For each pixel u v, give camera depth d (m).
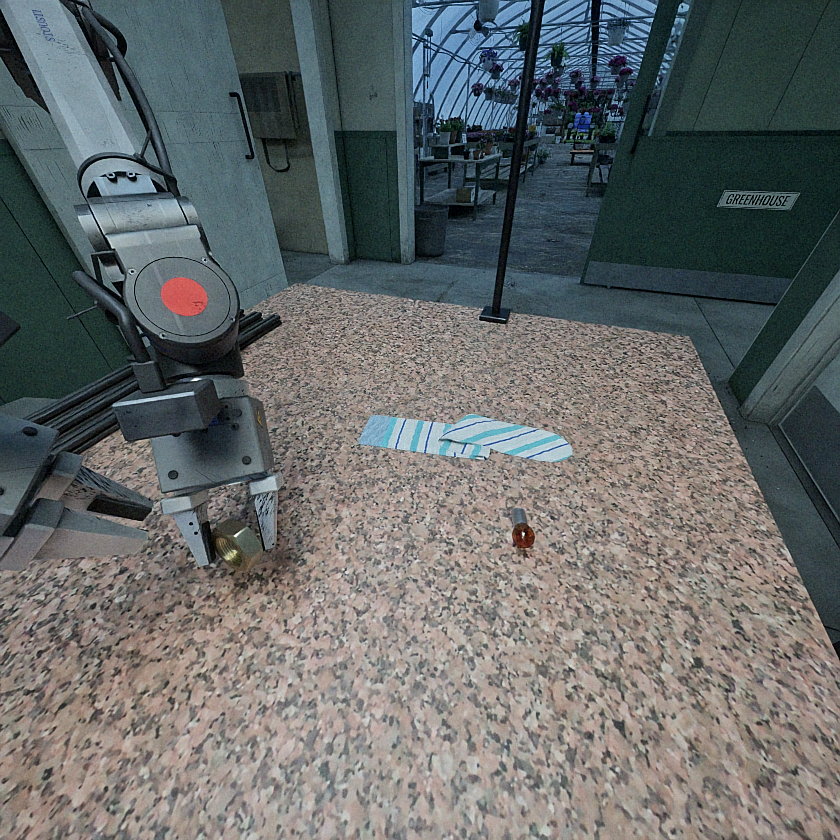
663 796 0.233
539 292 2.980
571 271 3.404
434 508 0.406
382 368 0.640
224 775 0.241
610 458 0.467
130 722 0.262
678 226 2.656
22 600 0.330
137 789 0.236
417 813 0.227
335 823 0.224
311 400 0.566
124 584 0.340
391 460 0.464
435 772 0.242
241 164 2.185
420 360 0.661
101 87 0.292
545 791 0.235
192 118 1.860
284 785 0.237
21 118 1.310
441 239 3.715
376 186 3.271
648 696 0.273
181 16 1.719
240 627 0.311
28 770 0.244
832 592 1.074
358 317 0.809
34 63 0.281
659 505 0.409
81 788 0.237
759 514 0.400
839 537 1.216
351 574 0.347
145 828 0.223
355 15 2.629
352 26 2.671
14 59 0.326
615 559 0.359
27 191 1.410
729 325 2.483
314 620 0.315
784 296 1.640
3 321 0.169
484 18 4.137
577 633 0.307
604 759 0.246
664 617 0.317
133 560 0.359
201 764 0.245
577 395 0.575
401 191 3.207
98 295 0.200
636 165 2.537
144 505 0.249
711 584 0.339
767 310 2.677
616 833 0.221
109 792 0.235
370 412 0.542
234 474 0.271
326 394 0.578
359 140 3.098
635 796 0.233
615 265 2.938
